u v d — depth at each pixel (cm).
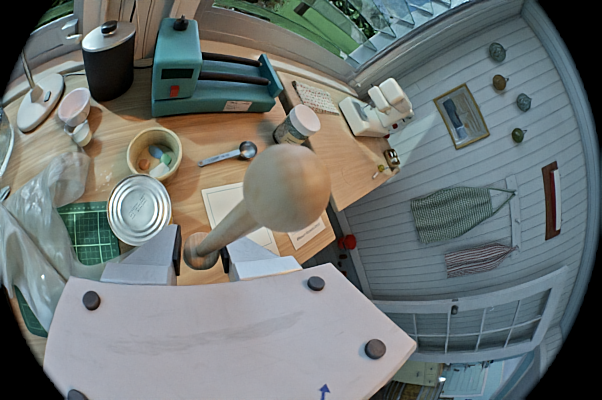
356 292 5.3
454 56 57.7
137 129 21.7
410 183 108.6
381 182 74.7
